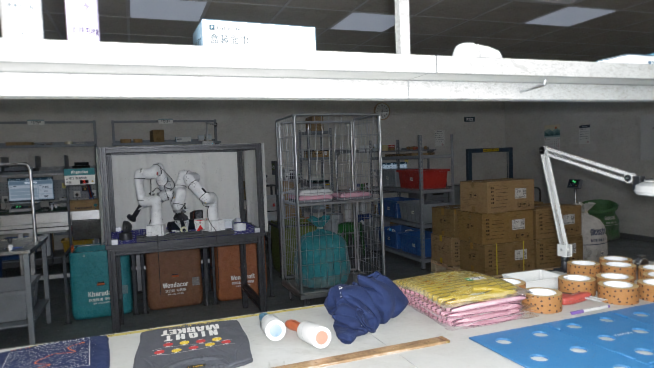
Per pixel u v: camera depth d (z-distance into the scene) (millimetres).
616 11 4707
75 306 4422
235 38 933
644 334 1266
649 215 7101
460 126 9410
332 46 5752
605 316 1413
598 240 5462
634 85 1338
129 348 1325
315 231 4609
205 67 854
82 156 7234
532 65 1081
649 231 7115
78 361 1201
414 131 9079
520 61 1069
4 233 4867
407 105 9007
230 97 976
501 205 4947
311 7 4247
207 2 3998
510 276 1819
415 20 4777
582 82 1255
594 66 1141
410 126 9046
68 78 876
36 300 4217
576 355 1153
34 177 6903
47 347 1307
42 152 7058
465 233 5149
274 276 5875
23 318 3787
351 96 1060
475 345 1257
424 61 990
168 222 4076
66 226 5050
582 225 5486
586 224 5476
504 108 9736
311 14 4452
